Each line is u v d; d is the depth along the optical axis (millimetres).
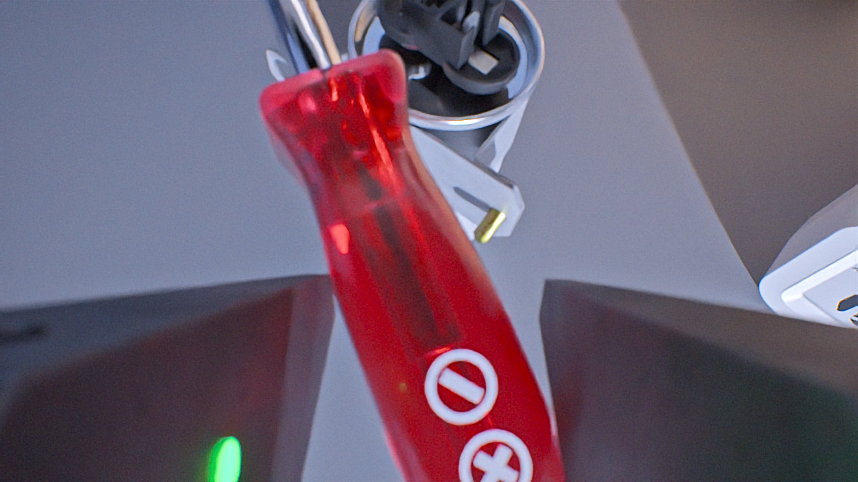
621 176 279
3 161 255
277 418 81
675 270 262
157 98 274
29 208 248
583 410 86
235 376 64
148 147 264
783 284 244
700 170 284
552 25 312
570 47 308
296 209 258
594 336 81
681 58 311
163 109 272
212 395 57
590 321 83
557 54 305
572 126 288
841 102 309
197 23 293
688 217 274
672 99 300
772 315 64
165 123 269
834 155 295
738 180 284
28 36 281
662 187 279
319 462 219
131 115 269
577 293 91
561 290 103
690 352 50
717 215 275
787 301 250
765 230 274
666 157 286
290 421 89
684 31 319
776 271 241
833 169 292
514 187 158
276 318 80
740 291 261
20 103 267
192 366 53
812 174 289
